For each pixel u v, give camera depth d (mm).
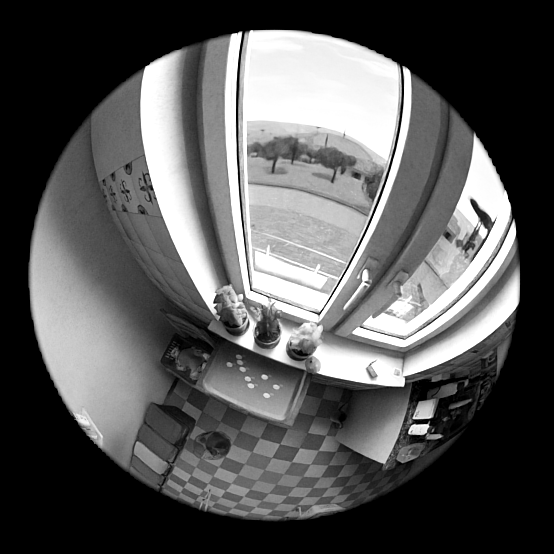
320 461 699
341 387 1177
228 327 575
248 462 705
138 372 690
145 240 392
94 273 375
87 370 262
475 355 163
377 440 441
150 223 307
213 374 636
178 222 320
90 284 357
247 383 627
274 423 1033
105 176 222
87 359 287
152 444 427
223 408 1095
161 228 303
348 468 554
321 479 501
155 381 868
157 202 242
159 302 873
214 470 559
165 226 290
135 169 183
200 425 930
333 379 889
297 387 611
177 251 353
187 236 368
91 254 341
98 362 364
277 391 609
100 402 258
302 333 465
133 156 160
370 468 454
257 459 741
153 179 204
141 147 143
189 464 536
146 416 615
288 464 701
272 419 502
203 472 500
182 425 686
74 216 194
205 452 683
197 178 315
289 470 642
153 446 414
